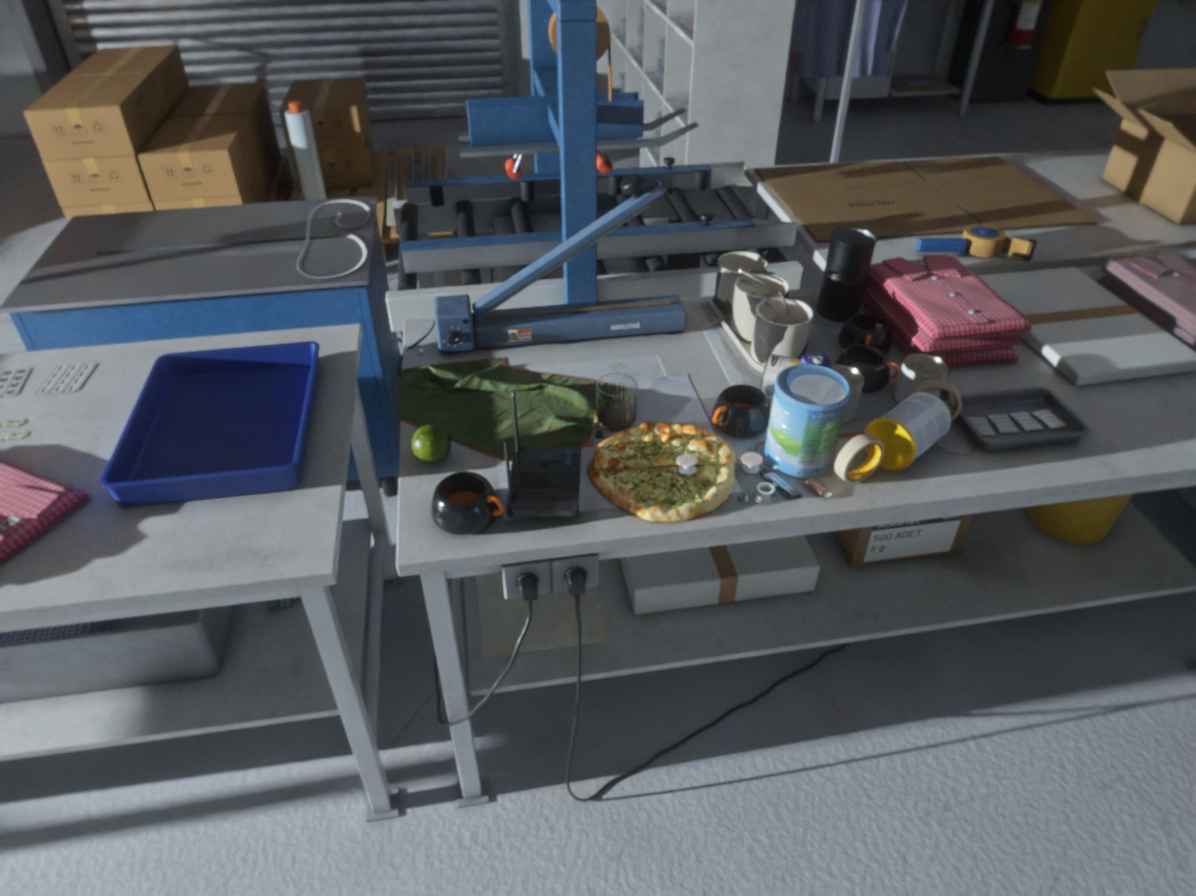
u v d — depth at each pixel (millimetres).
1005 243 2246
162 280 2161
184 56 5239
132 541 1386
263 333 1915
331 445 1592
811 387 1468
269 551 1371
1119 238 2363
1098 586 2095
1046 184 2684
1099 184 2691
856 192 2588
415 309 2126
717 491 1472
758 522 1436
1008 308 1811
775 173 2710
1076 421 1627
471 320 1800
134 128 3564
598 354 1853
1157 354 1816
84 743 1730
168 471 1521
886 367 1718
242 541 1388
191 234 2384
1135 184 2580
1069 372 1778
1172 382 1784
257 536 1398
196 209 2525
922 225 2397
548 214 2630
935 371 1662
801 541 2089
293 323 2225
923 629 2000
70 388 1734
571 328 1862
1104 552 2190
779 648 1944
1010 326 1775
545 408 1688
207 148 3609
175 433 1610
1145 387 1768
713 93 3703
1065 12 5783
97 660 1760
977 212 2476
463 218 2457
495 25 5453
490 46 5521
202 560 1353
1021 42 5718
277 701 1817
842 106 3896
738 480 1520
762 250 2336
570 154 1906
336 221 2452
